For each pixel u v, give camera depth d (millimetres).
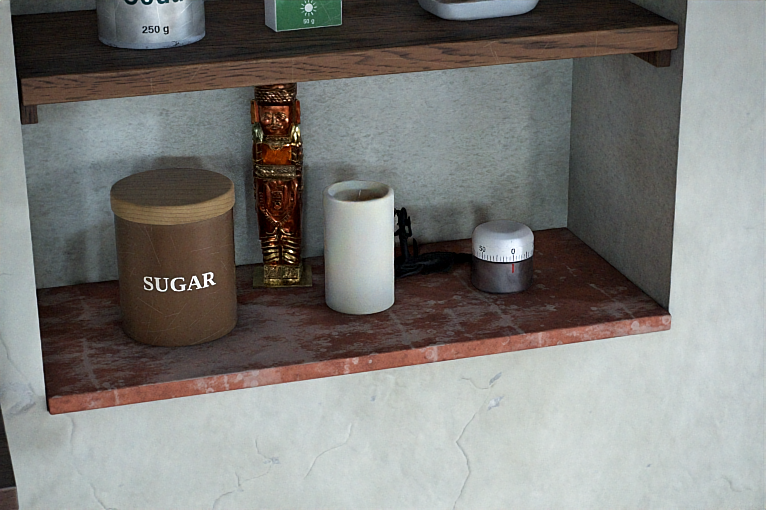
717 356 1624
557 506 1629
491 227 1631
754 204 1575
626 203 1655
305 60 1398
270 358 1492
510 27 1485
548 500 1623
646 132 1592
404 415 1541
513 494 1609
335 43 1434
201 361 1487
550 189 1792
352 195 1583
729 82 1520
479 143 1747
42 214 1633
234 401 1484
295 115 1610
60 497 1467
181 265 1487
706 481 1674
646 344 1594
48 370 1472
